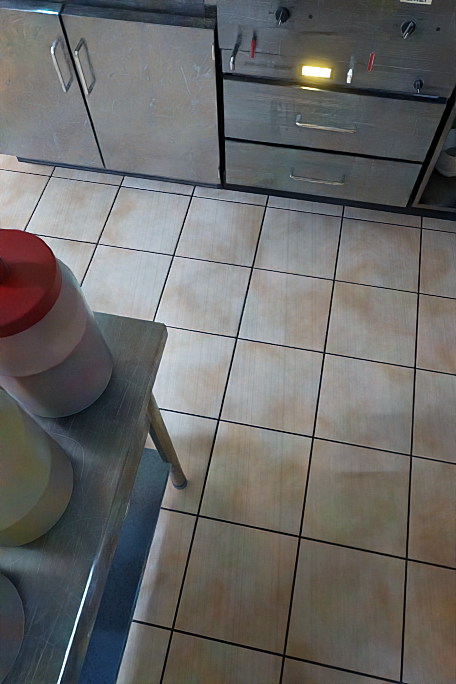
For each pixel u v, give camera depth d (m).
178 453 1.649
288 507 1.567
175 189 2.157
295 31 1.435
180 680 1.372
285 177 1.879
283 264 1.974
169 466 1.335
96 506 0.689
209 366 1.785
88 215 2.103
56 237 2.059
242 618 1.435
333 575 1.479
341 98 1.562
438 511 1.553
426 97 1.529
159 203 2.125
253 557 1.506
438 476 1.600
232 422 1.696
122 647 1.152
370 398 1.720
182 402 1.727
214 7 1.462
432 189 1.931
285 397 1.728
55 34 1.566
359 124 1.627
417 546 1.510
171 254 2.007
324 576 1.479
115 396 0.760
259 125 1.705
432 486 1.586
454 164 1.861
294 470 1.617
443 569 1.481
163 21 1.479
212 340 1.831
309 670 1.376
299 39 1.452
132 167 1.988
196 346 1.822
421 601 1.445
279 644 1.404
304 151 1.761
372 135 1.653
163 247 2.022
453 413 1.691
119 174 2.166
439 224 2.045
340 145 1.710
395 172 1.761
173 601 1.457
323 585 1.468
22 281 0.557
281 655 1.395
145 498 1.297
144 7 1.501
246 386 1.749
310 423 1.685
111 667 1.134
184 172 1.957
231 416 1.702
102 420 0.744
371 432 1.668
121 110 1.764
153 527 1.267
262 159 1.827
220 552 1.514
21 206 2.133
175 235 2.048
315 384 1.747
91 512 0.686
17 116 1.880
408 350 1.798
